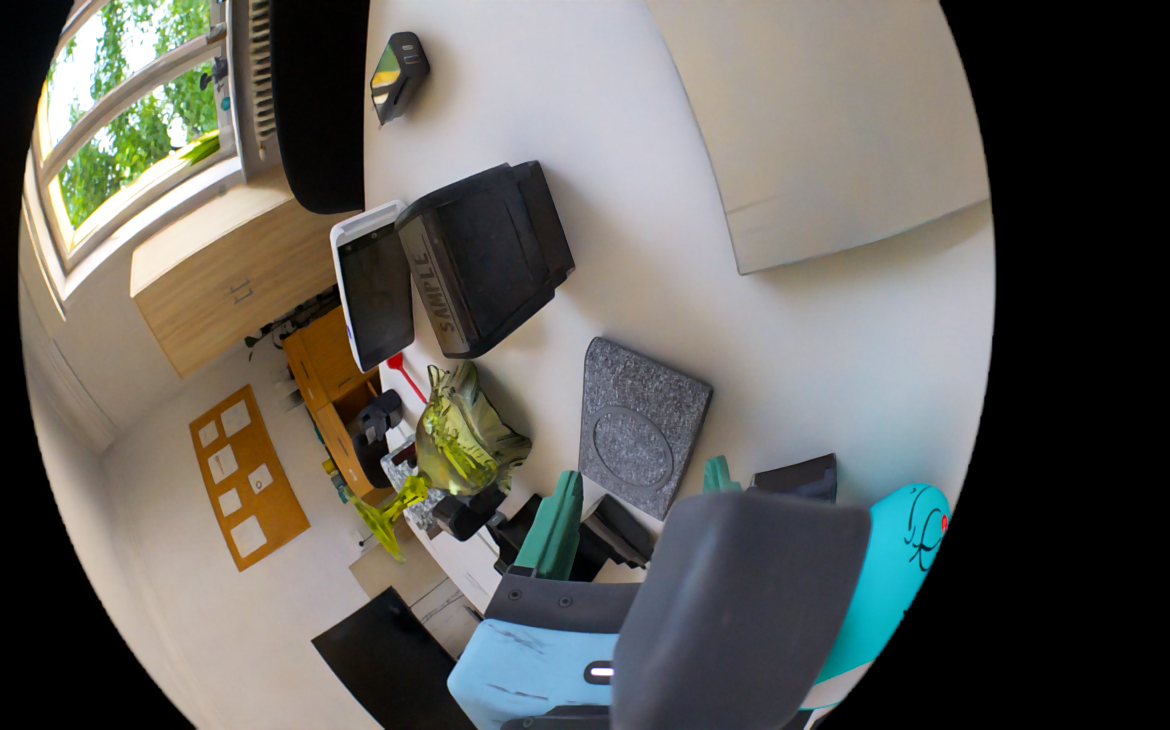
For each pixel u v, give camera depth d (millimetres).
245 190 1771
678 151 140
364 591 1703
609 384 193
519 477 365
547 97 181
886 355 76
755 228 110
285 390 2426
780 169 95
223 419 2029
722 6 88
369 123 341
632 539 230
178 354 1501
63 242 575
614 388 191
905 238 61
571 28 154
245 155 1737
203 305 1578
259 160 1868
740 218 114
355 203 428
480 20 192
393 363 479
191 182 1571
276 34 272
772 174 98
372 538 1976
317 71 325
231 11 1069
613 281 193
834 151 74
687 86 112
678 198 148
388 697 1016
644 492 199
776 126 91
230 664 797
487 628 78
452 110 240
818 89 72
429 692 1120
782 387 129
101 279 960
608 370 190
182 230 1430
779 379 130
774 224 103
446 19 211
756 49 85
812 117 78
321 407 2069
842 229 80
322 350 2324
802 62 73
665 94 135
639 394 178
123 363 1294
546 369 263
